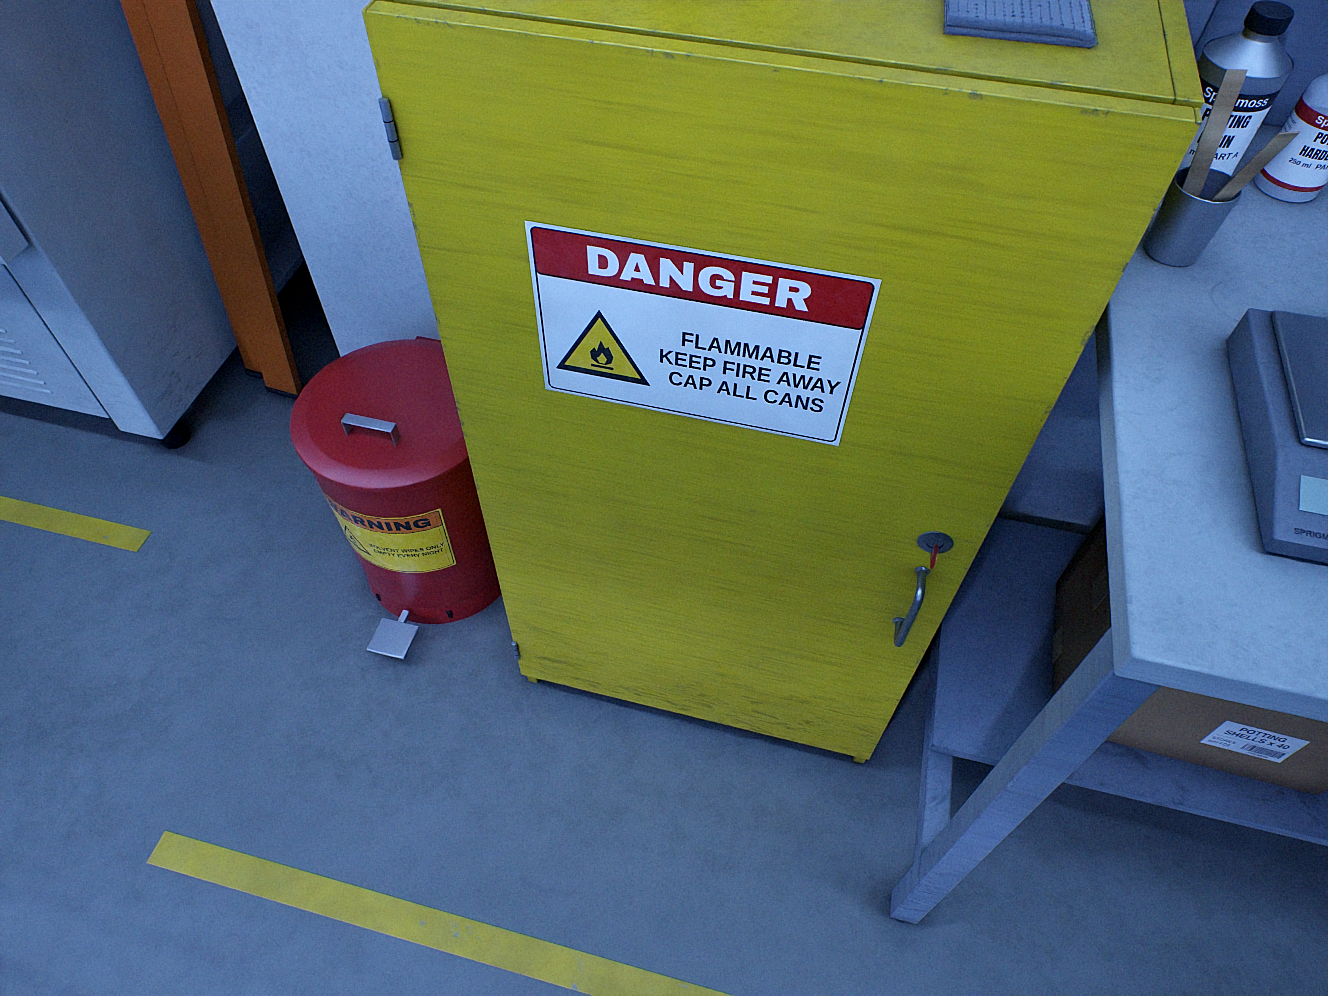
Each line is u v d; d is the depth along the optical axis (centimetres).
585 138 68.3
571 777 144.9
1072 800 143.1
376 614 163.0
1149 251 82.7
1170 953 129.7
